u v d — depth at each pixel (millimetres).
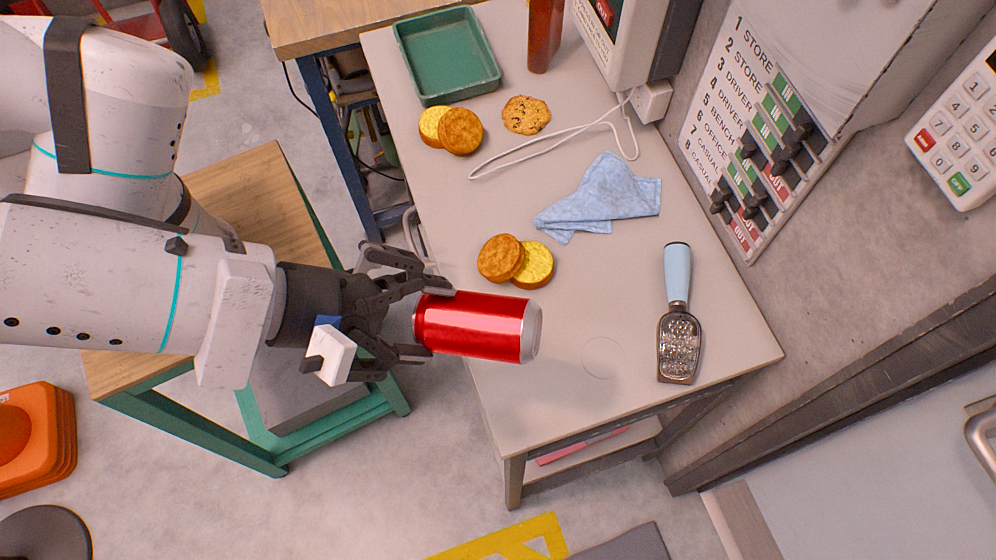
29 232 428
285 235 1098
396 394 1638
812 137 734
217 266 491
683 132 1038
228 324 477
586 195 1051
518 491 1375
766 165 844
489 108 1167
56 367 1917
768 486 1388
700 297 1000
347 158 1660
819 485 1179
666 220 1061
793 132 764
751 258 953
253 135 2287
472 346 622
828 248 789
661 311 991
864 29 537
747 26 794
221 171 1157
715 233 1050
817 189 776
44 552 1660
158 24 2521
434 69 1204
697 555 1677
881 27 520
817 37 592
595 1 946
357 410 1702
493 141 1135
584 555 1670
